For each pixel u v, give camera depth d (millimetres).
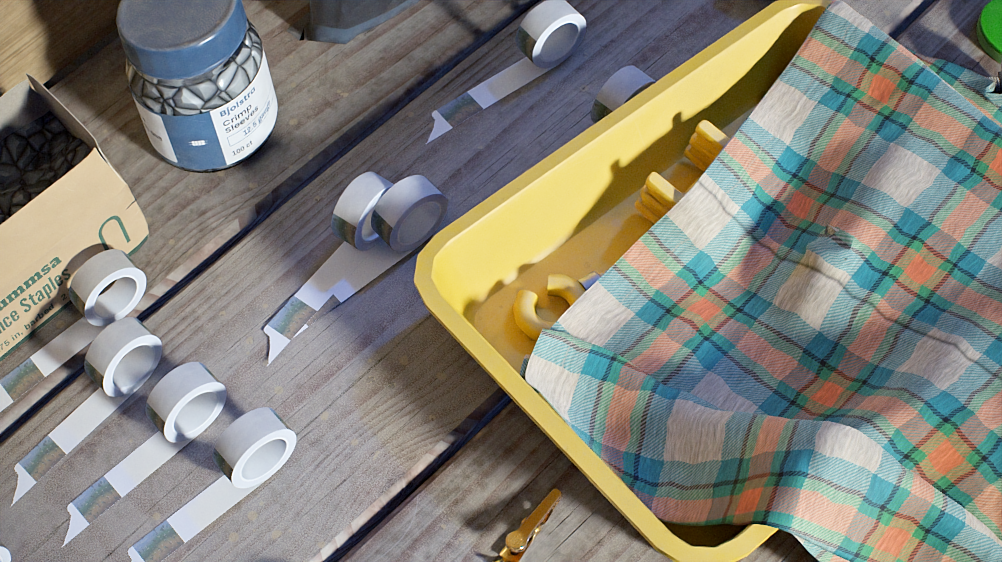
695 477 606
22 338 679
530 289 681
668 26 768
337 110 747
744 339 648
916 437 577
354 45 769
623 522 623
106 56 776
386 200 675
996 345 596
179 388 626
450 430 651
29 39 732
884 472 570
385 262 697
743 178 674
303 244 706
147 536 629
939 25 762
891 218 645
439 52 764
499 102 745
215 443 652
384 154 732
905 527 575
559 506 629
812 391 625
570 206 684
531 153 728
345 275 694
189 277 707
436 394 660
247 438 613
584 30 748
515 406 655
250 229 722
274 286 694
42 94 688
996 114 709
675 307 659
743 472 588
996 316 606
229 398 664
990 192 646
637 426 625
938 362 596
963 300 619
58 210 645
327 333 679
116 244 689
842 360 627
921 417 578
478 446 645
